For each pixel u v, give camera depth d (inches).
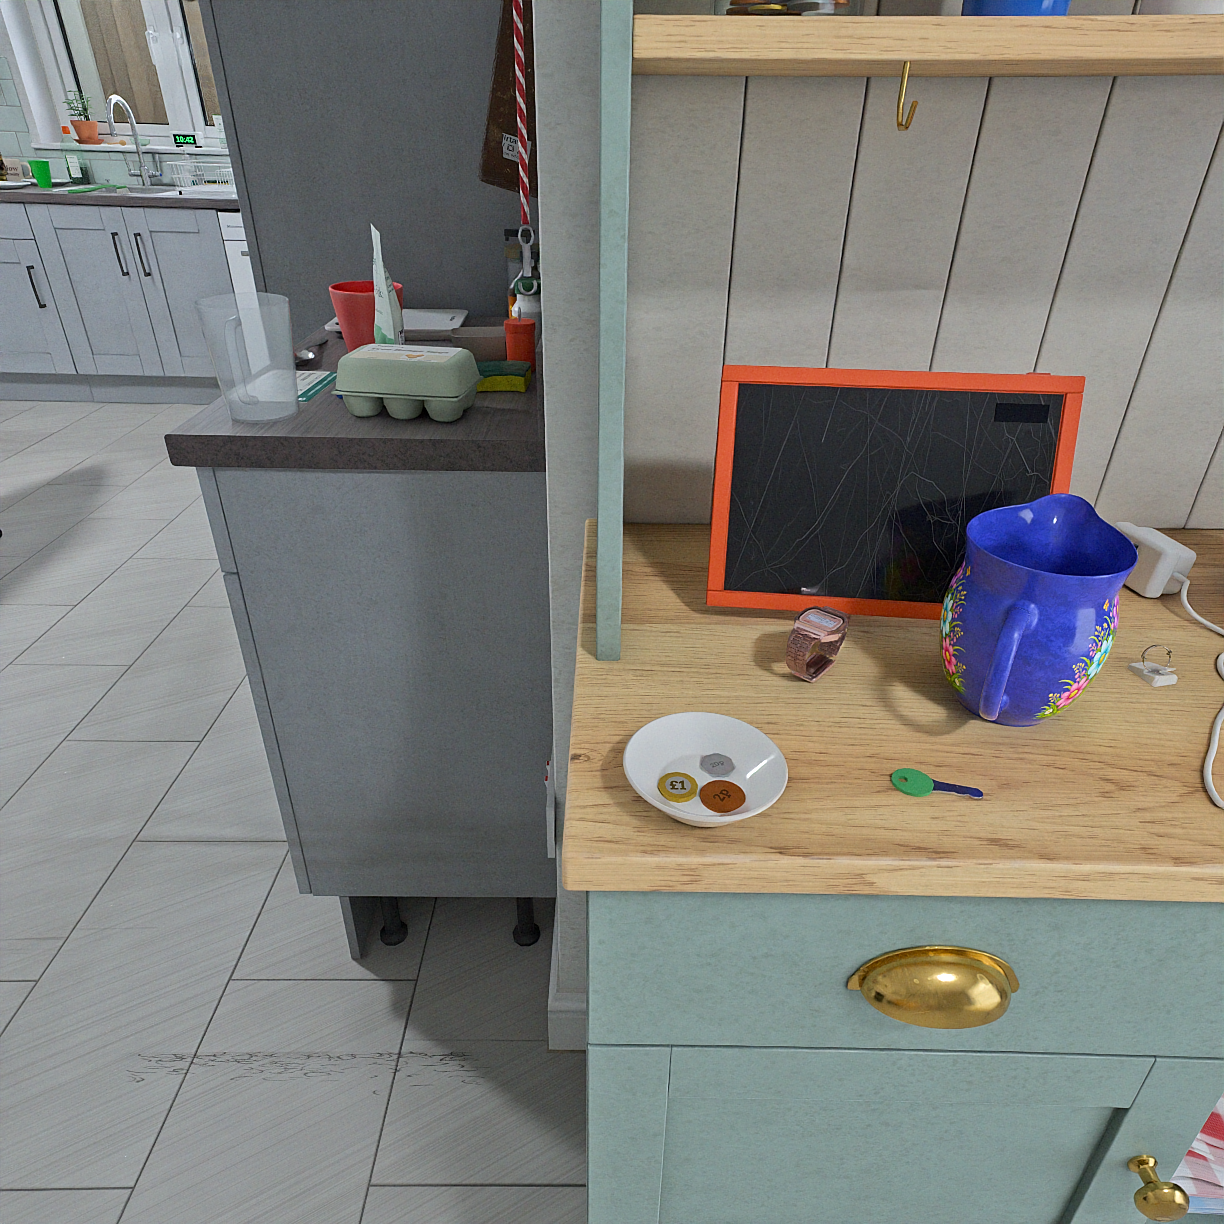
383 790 48.43
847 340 29.10
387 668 44.24
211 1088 48.37
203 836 65.07
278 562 41.16
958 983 19.54
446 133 57.24
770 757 19.31
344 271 61.56
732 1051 21.96
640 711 22.11
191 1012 52.40
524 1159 45.21
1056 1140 24.37
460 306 62.72
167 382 160.30
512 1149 45.63
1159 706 22.65
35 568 103.01
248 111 56.70
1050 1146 24.53
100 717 77.77
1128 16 18.50
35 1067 49.48
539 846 50.61
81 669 84.42
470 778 47.98
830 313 28.66
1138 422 30.54
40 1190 44.05
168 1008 52.63
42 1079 48.88
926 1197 25.94
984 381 23.95
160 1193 43.81
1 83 154.67
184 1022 51.83
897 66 20.74
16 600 96.23
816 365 29.52
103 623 92.13
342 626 42.96
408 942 56.84
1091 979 20.45
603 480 22.79
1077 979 20.45
